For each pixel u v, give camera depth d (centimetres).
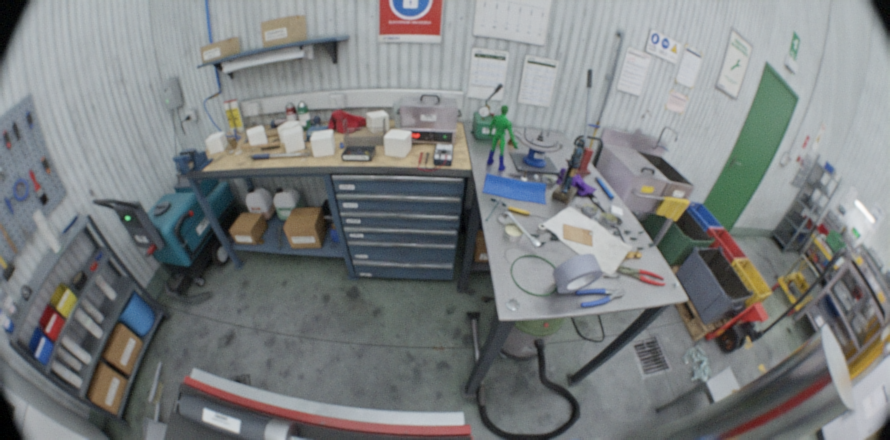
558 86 148.7
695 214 191.5
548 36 128.3
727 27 98.9
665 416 104.5
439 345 143.7
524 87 149.0
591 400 118.9
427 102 124.7
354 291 166.1
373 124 139.0
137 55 82.2
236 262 163.0
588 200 107.0
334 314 151.6
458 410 116.3
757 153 166.4
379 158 120.2
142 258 117.4
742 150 166.8
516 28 125.4
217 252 156.4
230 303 143.9
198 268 139.4
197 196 122.8
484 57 137.2
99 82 57.5
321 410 40.9
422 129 127.7
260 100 138.7
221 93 134.0
